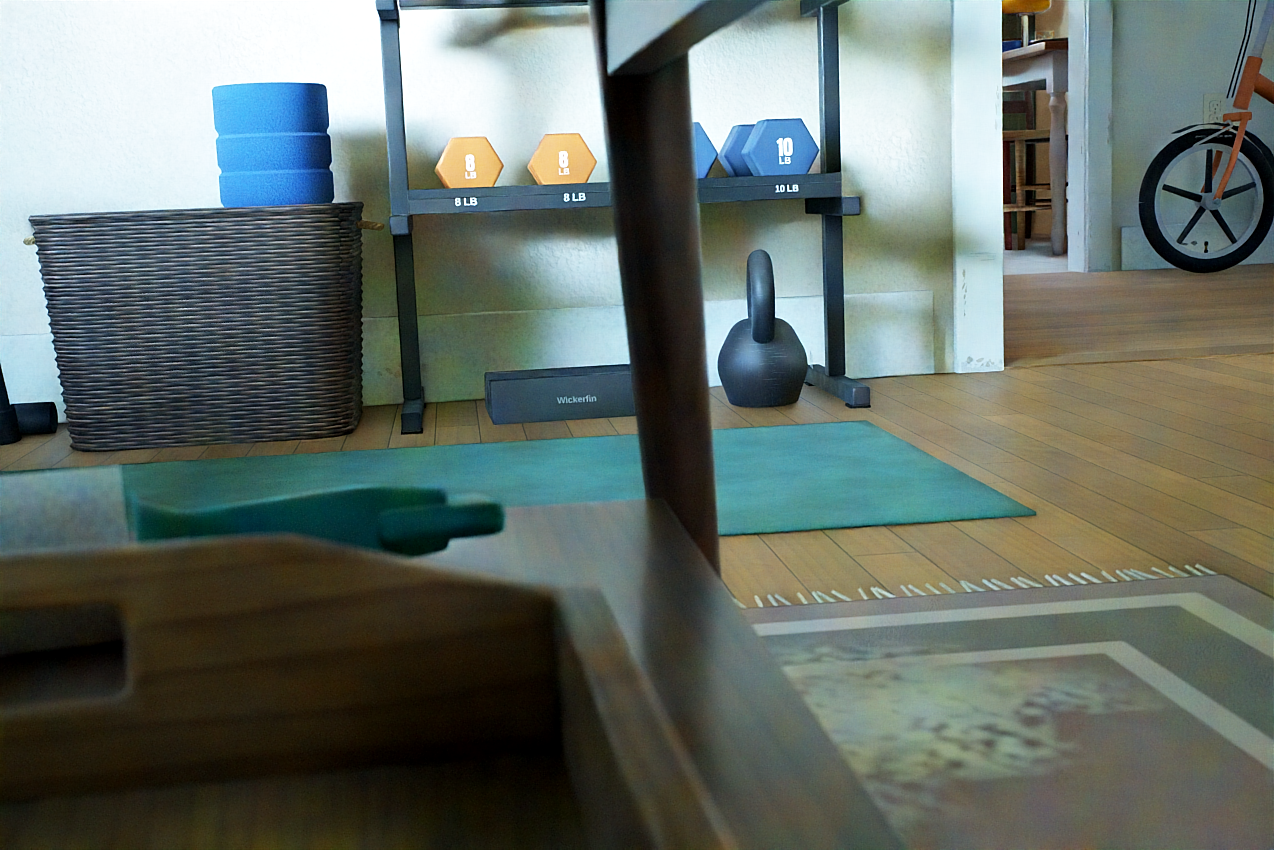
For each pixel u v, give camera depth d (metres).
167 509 0.499
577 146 2.041
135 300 1.961
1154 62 4.605
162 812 0.332
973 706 0.890
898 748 0.829
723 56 2.329
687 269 0.673
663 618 0.497
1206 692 0.898
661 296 0.673
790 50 2.340
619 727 0.267
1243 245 4.411
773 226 2.375
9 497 0.471
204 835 0.319
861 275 2.402
